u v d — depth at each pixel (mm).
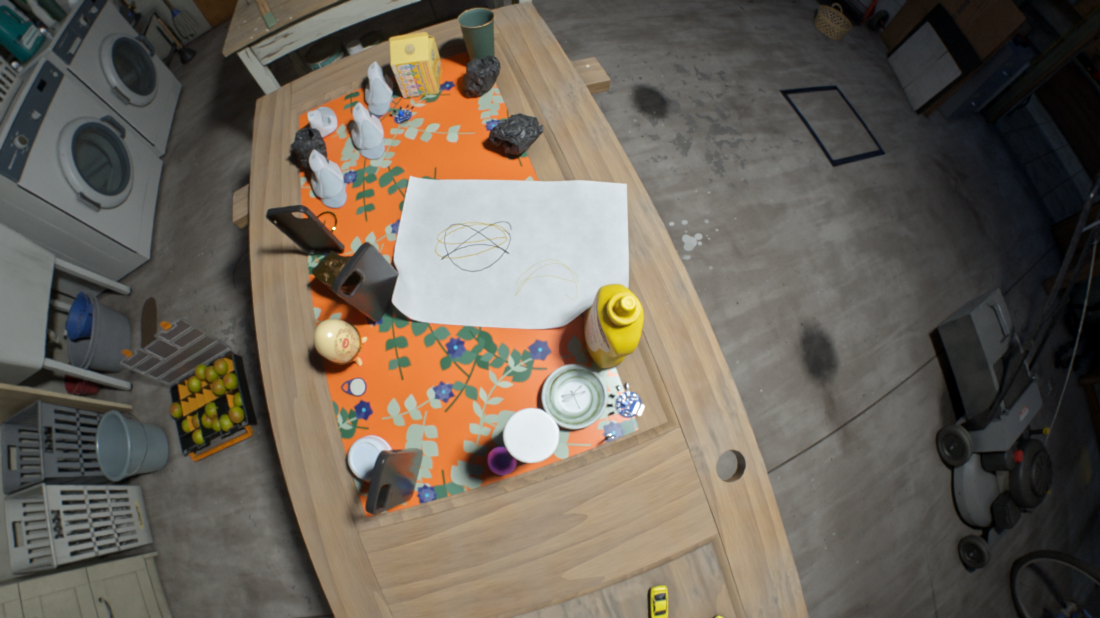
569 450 623
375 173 758
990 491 1048
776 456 1294
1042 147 1884
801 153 1651
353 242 717
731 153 1633
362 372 653
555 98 797
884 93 1834
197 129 1741
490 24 709
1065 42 1073
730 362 1389
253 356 1383
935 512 1188
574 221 722
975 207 1628
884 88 1849
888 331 1417
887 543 1170
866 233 1543
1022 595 997
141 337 1393
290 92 828
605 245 703
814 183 1606
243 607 1093
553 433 450
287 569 1160
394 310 682
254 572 1144
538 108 791
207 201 1590
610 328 519
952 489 1210
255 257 702
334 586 541
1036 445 920
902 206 1596
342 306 684
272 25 836
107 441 1048
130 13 1415
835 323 1427
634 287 684
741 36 1885
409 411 637
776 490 1260
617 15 1895
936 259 1519
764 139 1664
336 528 571
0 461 748
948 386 1343
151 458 1135
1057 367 1326
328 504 581
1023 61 1248
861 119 1747
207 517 1191
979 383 1083
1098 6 800
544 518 585
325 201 735
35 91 742
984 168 1729
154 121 1573
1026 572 1032
